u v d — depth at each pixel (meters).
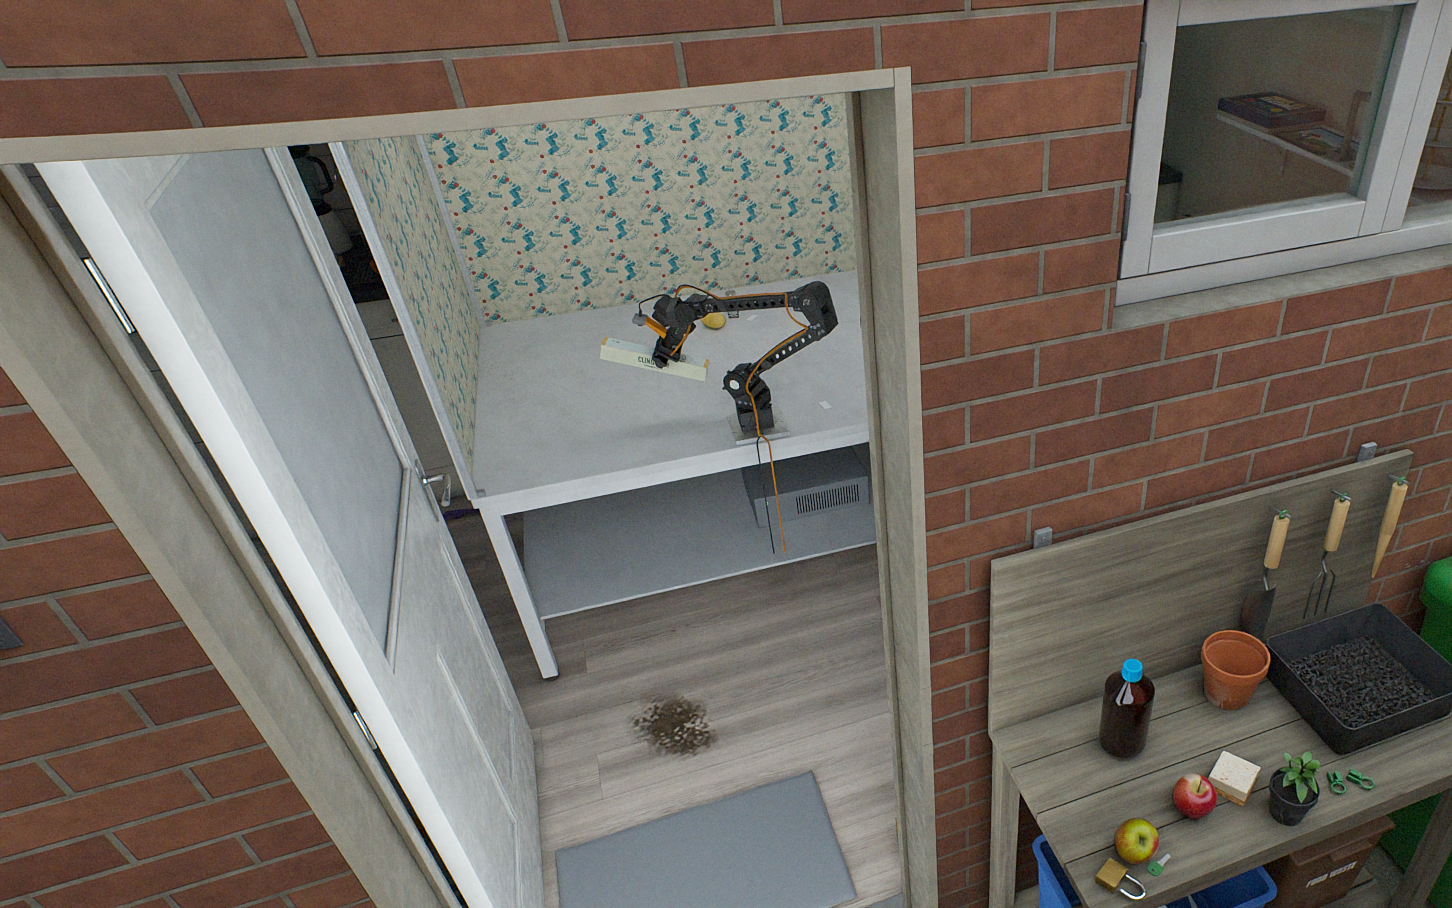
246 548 1.318
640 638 3.294
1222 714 1.906
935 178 1.227
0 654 1.123
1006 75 1.188
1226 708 1.912
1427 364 1.802
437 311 2.812
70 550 1.087
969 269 1.320
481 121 1.003
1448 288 1.707
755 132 3.503
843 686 3.116
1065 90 1.228
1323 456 1.836
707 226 3.632
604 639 3.290
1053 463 1.580
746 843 2.645
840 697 3.078
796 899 2.507
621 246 3.562
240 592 1.295
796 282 3.845
